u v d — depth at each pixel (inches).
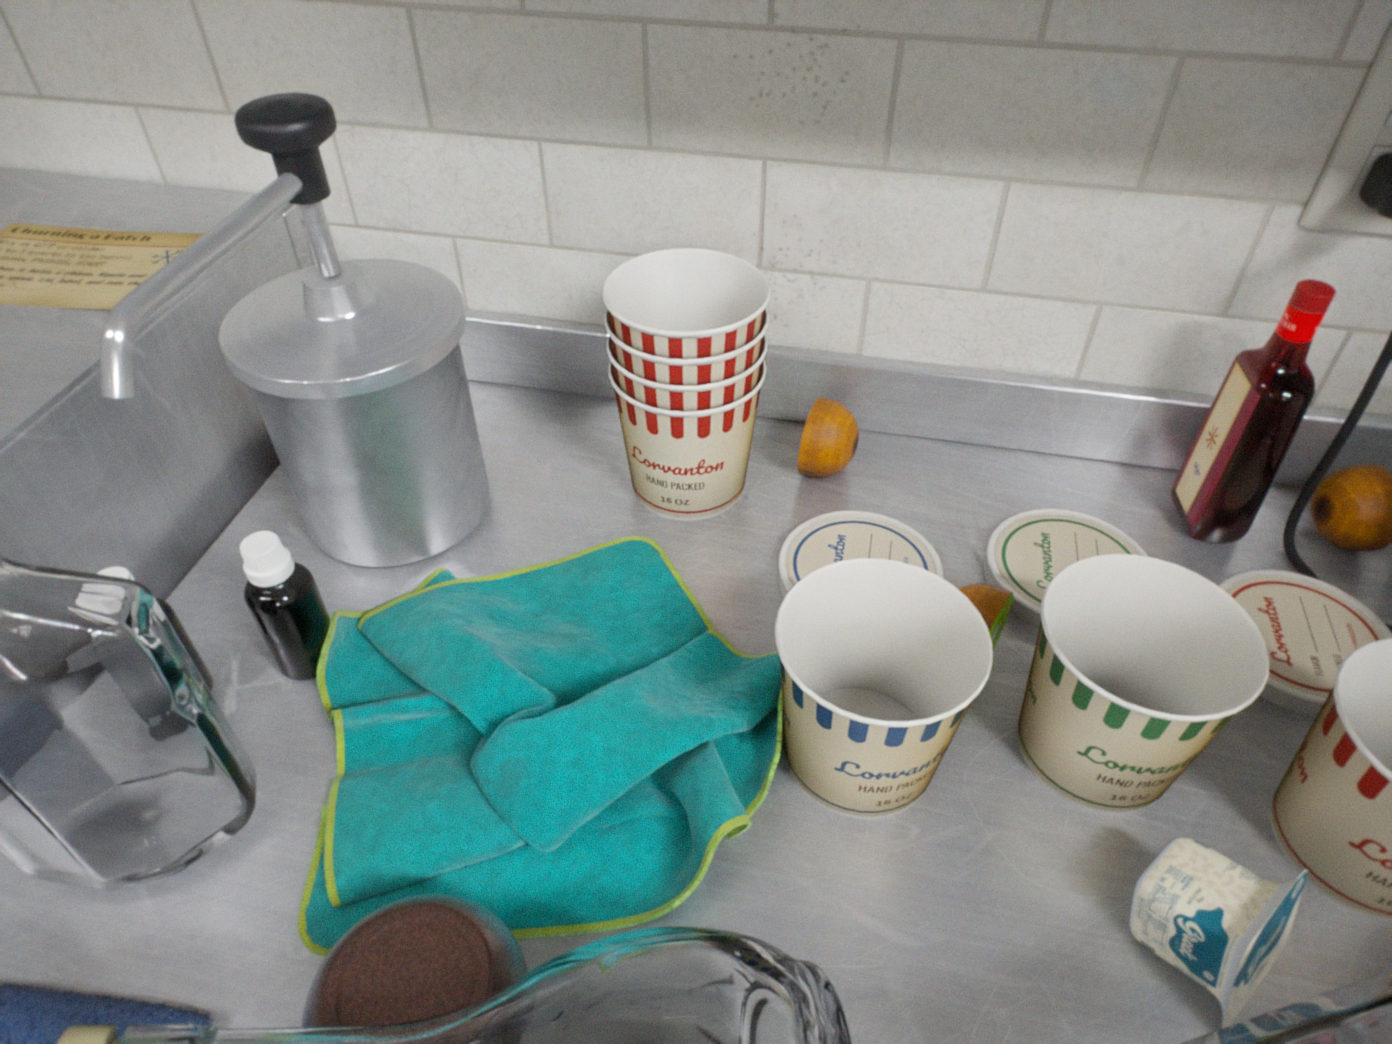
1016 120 22.16
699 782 18.18
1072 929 17.47
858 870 18.31
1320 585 23.09
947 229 24.27
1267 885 16.04
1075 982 16.79
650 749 18.24
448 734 20.45
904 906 17.79
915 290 25.60
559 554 24.62
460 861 17.97
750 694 20.11
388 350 20.47
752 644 22.41
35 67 26.75
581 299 28.08
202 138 27.14
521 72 23.88
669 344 21.37
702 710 19.45
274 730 20.69
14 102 27.67
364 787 19.04
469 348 29.43
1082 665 20.95
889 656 20.40
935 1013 16.41
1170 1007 16.48
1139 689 20.67
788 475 26.91
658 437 23.41
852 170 23.78
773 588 23.73
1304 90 20.51
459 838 17.96
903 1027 16.25
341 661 21.67
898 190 23.86
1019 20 20.76
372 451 21.52
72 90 26.99
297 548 24.81
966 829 18.93
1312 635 21.98
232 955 17.17
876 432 28.35
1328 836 17.18
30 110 27.74
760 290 23.06
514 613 22.76
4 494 19.55
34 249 25.18
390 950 14.92
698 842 17.49
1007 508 25.87
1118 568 19.19
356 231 28.16
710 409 22.75
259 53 25.04
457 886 17.97
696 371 21.86
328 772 19.92
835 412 25.57
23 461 19.88
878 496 26.24
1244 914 15.67
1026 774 19.84
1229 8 19.80
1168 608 19.32
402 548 23.67
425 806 18.43
